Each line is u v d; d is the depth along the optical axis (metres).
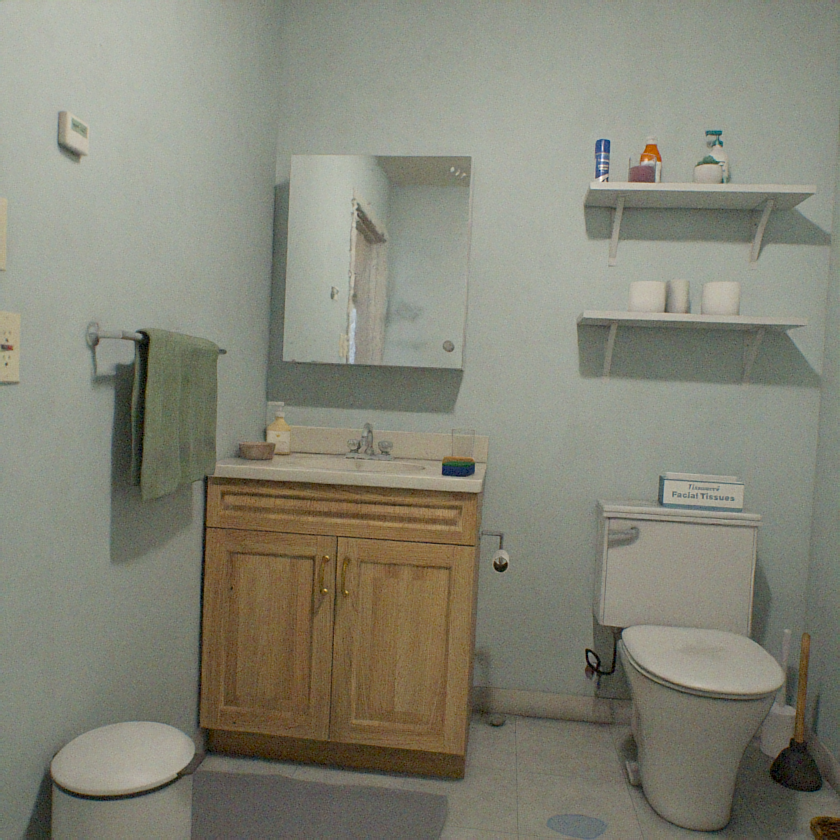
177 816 1.329
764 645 2.360
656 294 2.213
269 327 2.510
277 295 2.509
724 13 2.303
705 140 2.324
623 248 2.367
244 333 2.277
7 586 1.232
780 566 2.345
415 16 2.418
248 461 2.117
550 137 2.381
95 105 1.413
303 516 1.991
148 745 1.347
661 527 2.184
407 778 2.016
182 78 1.769
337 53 2.453
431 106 2.423
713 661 1.803
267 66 2.353
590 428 2.400
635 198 2.250
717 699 1.694
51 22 1.267
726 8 2.301
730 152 2.316
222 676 2.031
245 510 2.010
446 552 1.941
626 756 2.199
